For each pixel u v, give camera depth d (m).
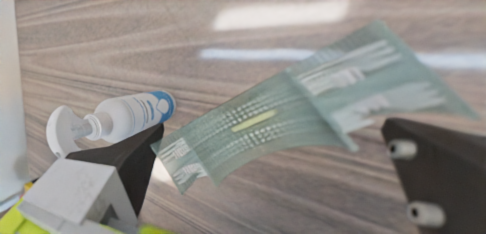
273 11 0.167
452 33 0.117
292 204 0.191
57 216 0.069
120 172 0.080
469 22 0.113
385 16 0.131
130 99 0.181
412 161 0.056
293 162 0.182
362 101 0.057
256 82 0.186
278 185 0.195
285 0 0.160
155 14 0.235
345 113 0.056
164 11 0.227
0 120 0.516
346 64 0.061
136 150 0.091
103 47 0.302
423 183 0.053
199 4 0.202
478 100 0.117
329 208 0.173
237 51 0.190
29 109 0.531
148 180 0.104
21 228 0.084
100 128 0.152
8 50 0.473
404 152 0.057
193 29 0.211
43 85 0.450
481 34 0.112
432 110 0.053
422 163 0.053
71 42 0.349
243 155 0.209
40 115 0.497
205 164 0.088
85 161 0.093
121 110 0.163
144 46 0.255
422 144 0.053
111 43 0.290
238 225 0.231
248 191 0.214
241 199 0.221
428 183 0.051
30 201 0.080
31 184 0.567
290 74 0.061
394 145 0.059
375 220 0.157
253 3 0.174
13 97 0.522
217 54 0.202
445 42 0.119
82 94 0.364
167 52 0.237
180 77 0.234
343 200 0.166
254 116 0.099
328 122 0.058
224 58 0.199
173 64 0.235
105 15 0.285
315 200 0.178
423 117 0.131
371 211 0.157
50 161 0.523
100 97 0.334
